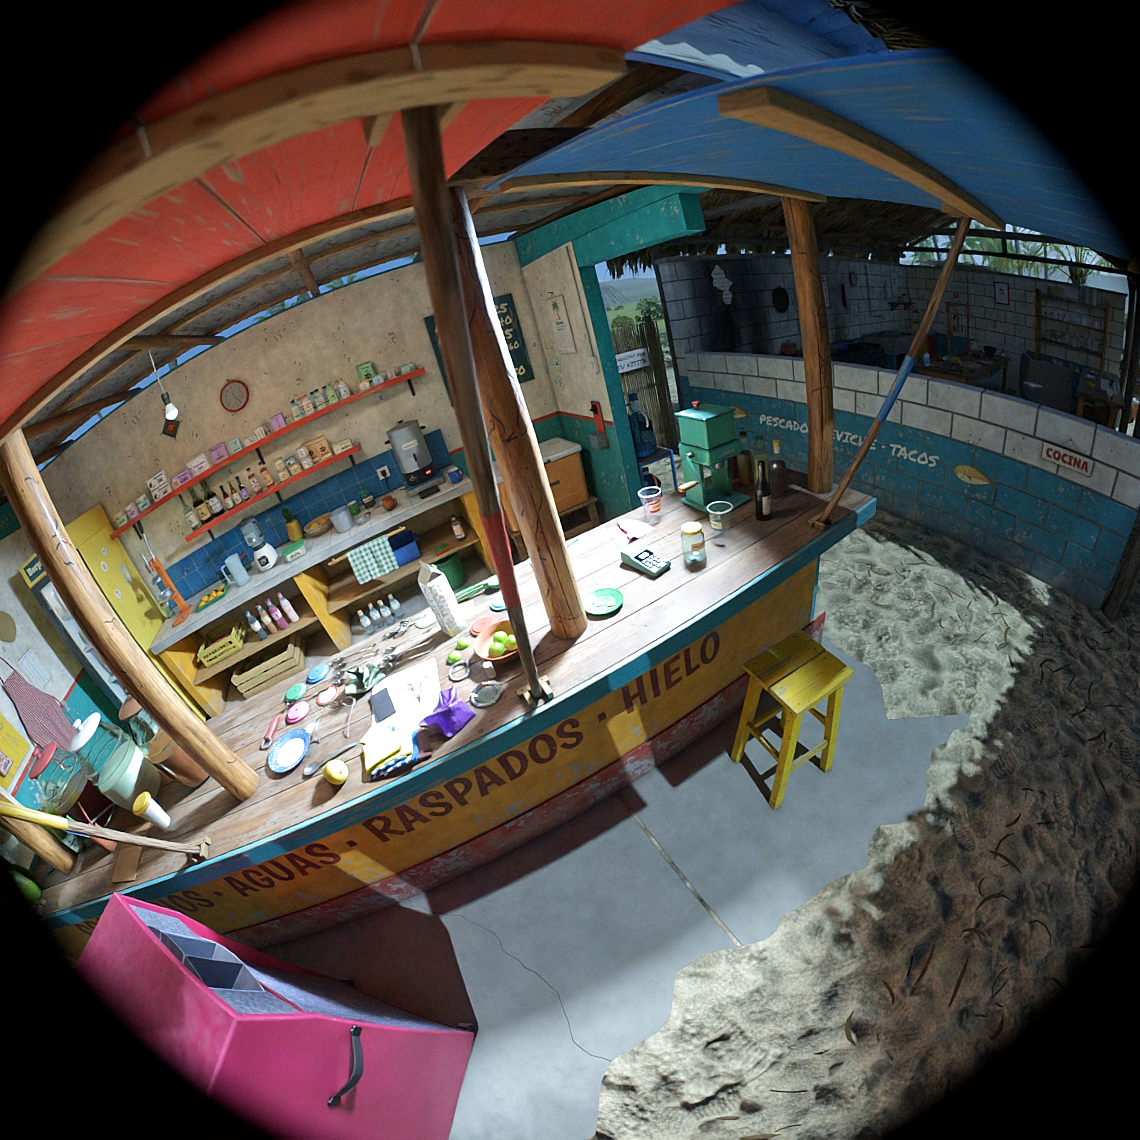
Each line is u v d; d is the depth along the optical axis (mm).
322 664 1415
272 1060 326
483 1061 840
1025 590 1843
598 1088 730
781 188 788
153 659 2125
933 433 2275
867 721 1647
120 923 418
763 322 4481
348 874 1243
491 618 1414
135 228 149
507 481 1015
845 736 1629
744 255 3955
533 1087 750
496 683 1171
